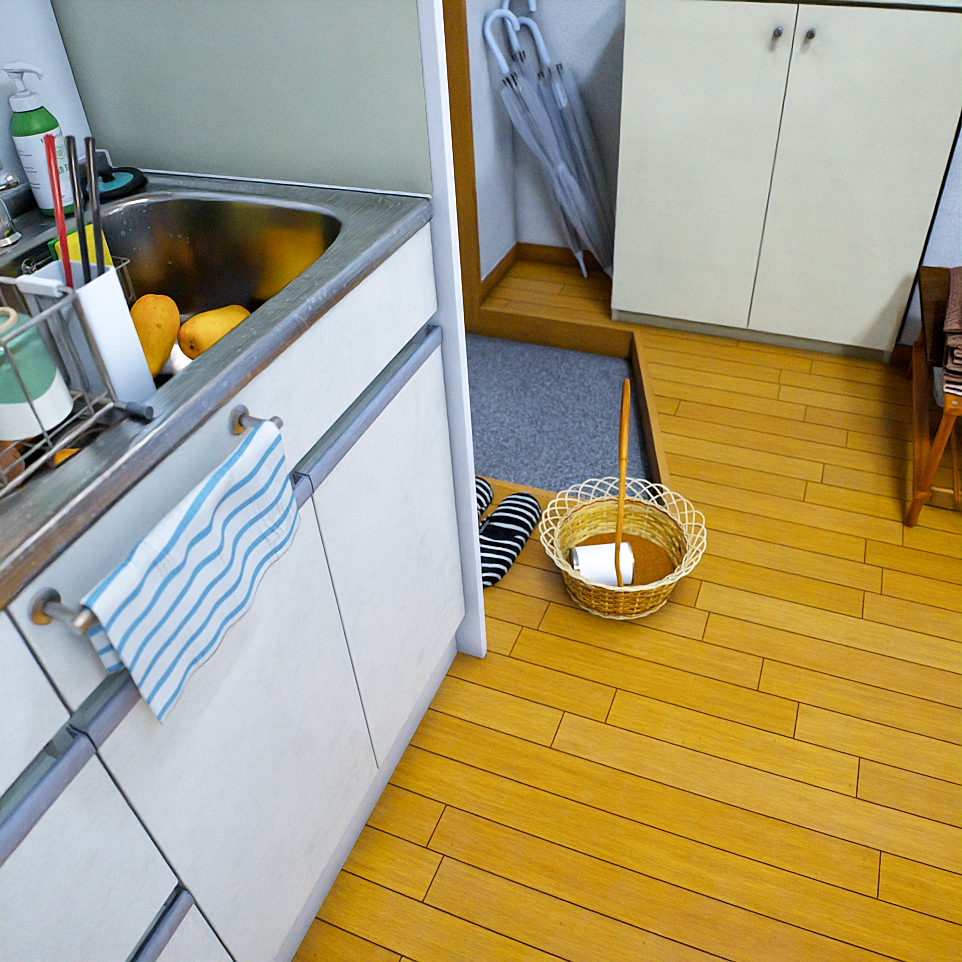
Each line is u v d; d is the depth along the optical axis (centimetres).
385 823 125.4
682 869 117.4
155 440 61.3
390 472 101.7
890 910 110.7
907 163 184.8
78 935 64.3
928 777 125.8
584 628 153.3
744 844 119.7
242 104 97.3
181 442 63.7
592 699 141.1
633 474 202.1
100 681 61.3
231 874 85.4
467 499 124.8
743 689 140.9
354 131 93.9
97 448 60.9
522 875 118.1
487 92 227.4
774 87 186.1
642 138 205.1
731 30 182.3
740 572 162.1
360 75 89.4
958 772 126.1
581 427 218.2
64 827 60.6
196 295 112.1
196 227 106.2
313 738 97.1
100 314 62.2
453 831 123.9
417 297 98.4
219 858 82.5
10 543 53.1
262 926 94.5
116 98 103.8
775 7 176.0
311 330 78.5
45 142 60.0
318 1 85.9
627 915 112.8
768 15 177.5
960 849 116.6
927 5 166.2
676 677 143.6
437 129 90.1
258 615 80.3
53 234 96.4
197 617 63.3
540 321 247.0
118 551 60.4
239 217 102.9
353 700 105.6
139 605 56.8
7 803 60.0
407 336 98.1
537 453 210.5
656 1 184.5
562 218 252.5
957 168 182.9
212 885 82.3
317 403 82.3
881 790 124.8
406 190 96.1
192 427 64.6
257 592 79.3
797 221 202.8
